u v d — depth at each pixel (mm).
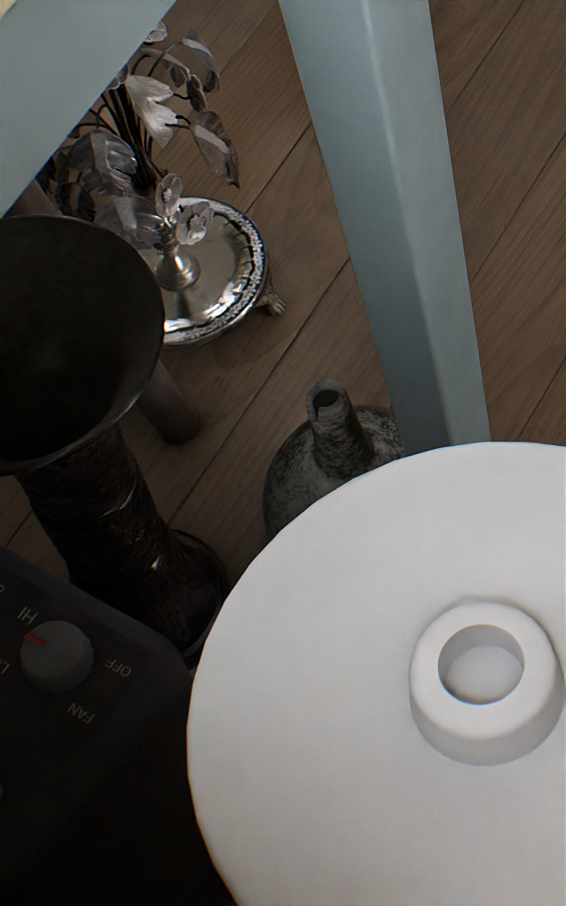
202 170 1433
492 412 1304
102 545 1108
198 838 1041
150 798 971
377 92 821
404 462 640
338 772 574
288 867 564
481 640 583
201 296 1336
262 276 1339
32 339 1063
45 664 926
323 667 593
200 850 1049
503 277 1365
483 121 1443
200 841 1045
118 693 932
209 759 585
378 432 1183
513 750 567
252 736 586
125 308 1028
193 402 1321
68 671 925
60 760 915
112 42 671
